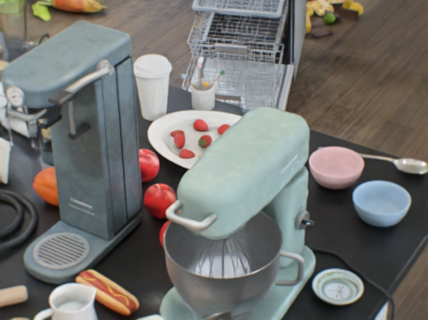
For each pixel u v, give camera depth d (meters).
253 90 4.138
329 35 4.796
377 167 2.267
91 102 1.833
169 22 4.924
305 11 4.545
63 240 2.014
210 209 1.619
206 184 1.629
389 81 4.424
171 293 1.869
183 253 1.855
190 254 1.869
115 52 1.827
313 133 2.387
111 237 2.013
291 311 1.875
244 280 1.689
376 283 1.939
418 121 4.146
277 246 1.802
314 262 1.949
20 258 2.009
